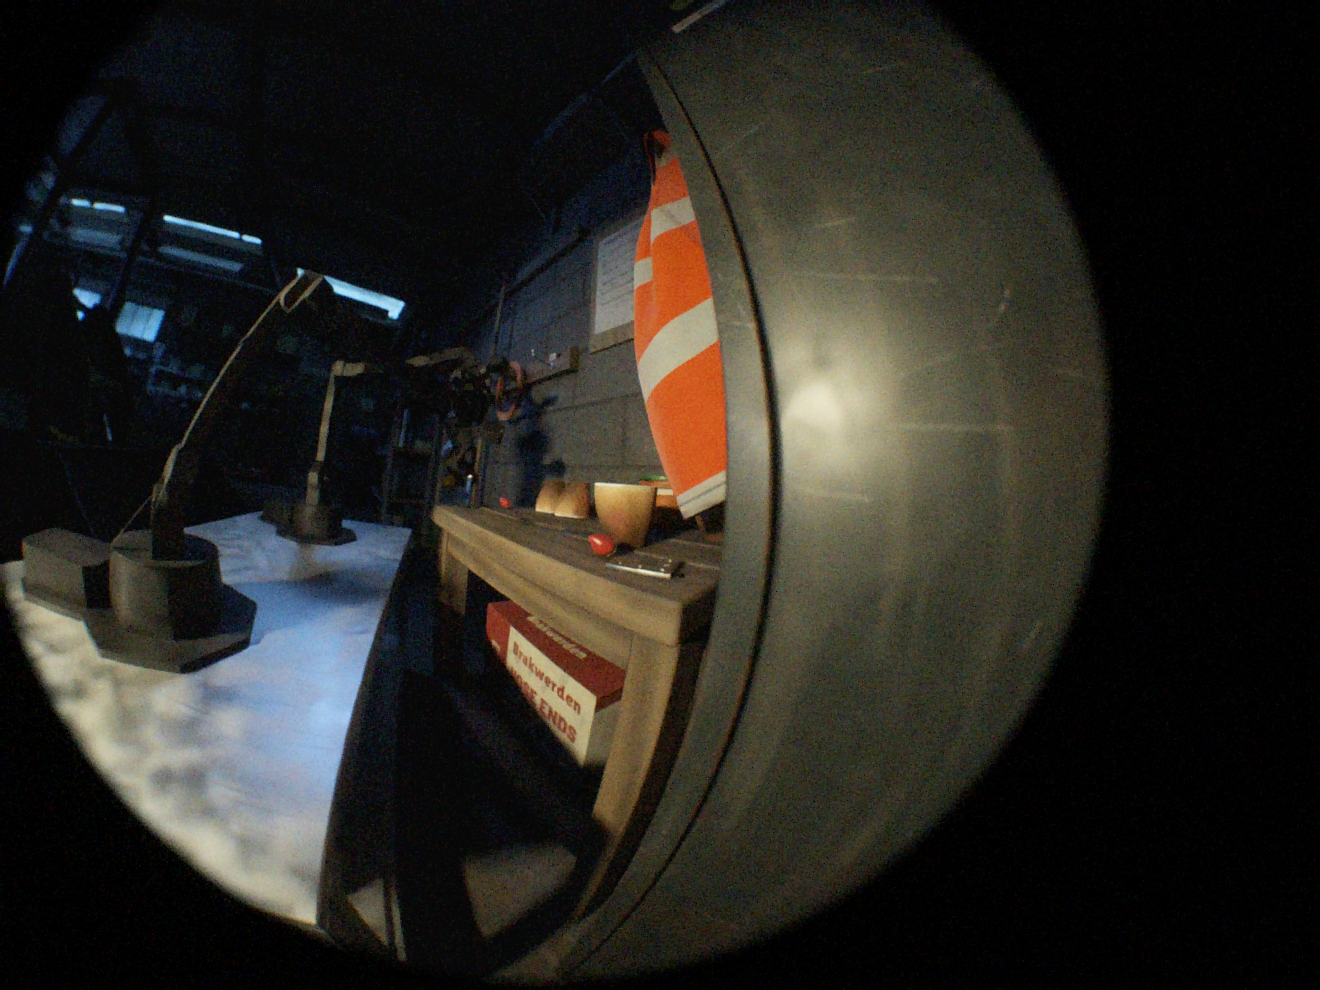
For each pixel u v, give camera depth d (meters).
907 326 0.056
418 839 0.191
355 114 1.453
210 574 0.165
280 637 0.197
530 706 0.365
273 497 2.891
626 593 0.191
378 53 0.932
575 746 0.269
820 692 0.052
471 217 1.820
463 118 1.669
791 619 0.071
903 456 0.055
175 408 1.492
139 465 0.535
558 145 1.043
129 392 0.538
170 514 0.137
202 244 2.374
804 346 0.088
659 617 0.166
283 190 2.018
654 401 0.321
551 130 1.048
